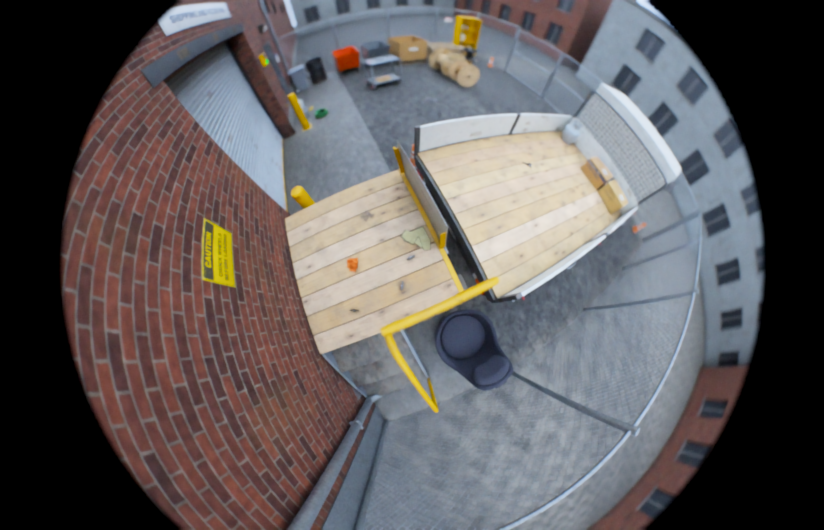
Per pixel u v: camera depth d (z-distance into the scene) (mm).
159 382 211
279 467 508
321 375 1525
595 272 2765
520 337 2532
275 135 3101
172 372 298
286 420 816
